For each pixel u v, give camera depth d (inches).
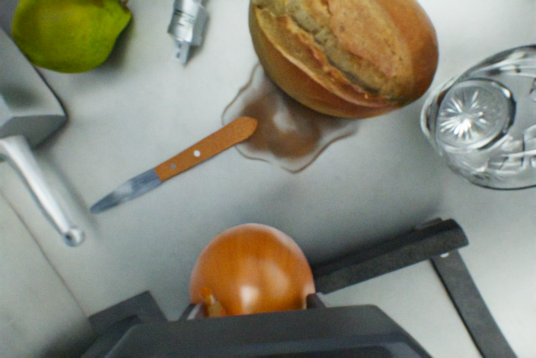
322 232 12.21
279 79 8.97
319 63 7.93
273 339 3.92
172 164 12.41
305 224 12.28
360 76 8.05
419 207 11.21
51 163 14.13
